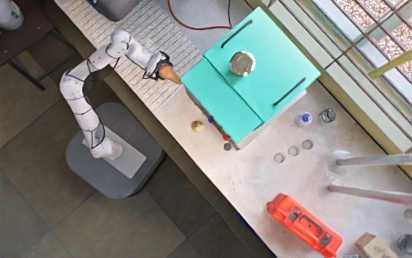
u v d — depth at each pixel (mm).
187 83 1548
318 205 2077
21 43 2301
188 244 2791
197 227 2803
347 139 2112
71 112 2885
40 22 2313
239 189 2086
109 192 2532
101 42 2161
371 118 1969
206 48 2163
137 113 2431
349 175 2093
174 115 2125
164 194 2826
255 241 2354
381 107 1856
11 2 2177
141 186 2751
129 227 2803
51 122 2878
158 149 2559
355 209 2075
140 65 2148
